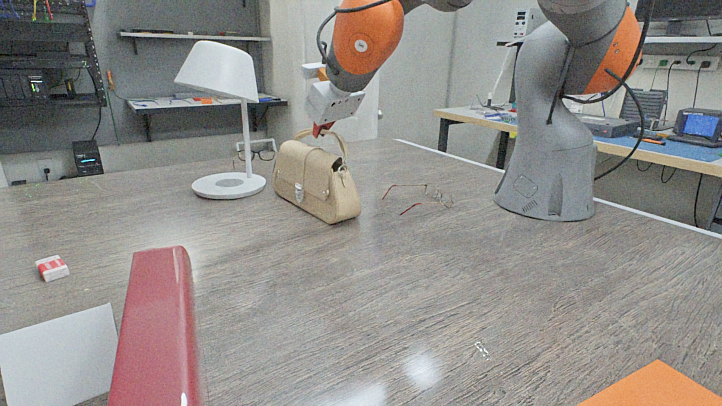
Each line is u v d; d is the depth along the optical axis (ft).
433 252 2.593
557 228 2.986
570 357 1.748
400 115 9.918
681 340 1.874
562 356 1.752
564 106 3.148
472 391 1.561
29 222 2.870
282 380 1.588
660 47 6.638
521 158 3.218
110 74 8.640
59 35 7.065
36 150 8.393
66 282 2.188
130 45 8.718
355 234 2.809
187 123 9.834
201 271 2.316
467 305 2.073
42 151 8.502
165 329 1.051
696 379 1.658
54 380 1.445
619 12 2.484
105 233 2.736
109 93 8.775
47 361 1.441
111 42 8.522
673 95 6.612
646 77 6.870
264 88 10.613
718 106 6.187
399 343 1.798
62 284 2.170
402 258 2.510
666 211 6.995
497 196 3.428
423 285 2.234
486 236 2.830
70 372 1.470
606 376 1.655
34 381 1.418
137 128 9.274
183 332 1.044
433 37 9.737
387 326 1.903
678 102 6.576
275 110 10.284
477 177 4.098
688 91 6.446
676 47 6.469
